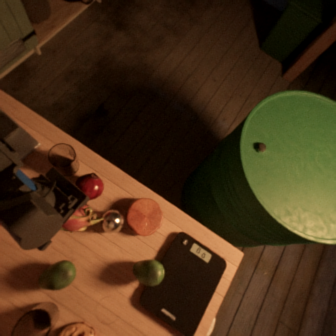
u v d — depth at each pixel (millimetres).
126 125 1826
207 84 2084
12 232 322
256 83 2191
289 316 1654
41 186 417
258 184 898
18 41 1606
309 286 1741
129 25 2103
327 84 2357
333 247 1865
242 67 2214
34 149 753
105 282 691
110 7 2119
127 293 694
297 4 1904
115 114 1835
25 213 309
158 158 1799
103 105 1837
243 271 1680
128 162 1745
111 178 780
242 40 2311
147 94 1940
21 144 743
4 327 626
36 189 397
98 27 2034
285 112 1022
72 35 1963
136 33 2093
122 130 1808
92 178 698
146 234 723
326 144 1013
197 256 743
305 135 1006
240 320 1586
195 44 2186
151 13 2190
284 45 2172
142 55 2040
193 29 2232
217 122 1992
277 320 1631
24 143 746
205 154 1884
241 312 1601
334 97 2325
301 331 1642
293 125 1010
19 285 652
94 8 2082
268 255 1748
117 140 1780
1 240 673
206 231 790
